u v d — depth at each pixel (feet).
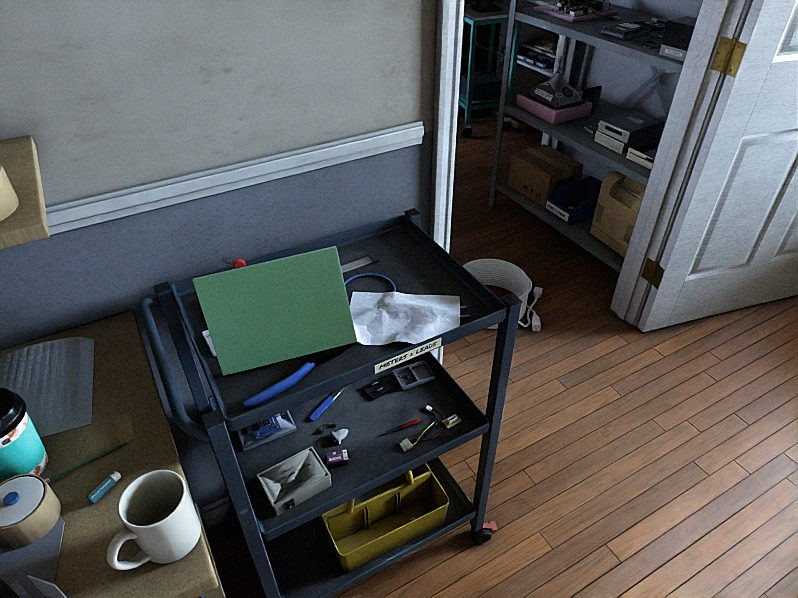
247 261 3.741
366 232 4.108
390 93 3.729
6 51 2.614
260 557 3.510
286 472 3.707
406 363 4.628
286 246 3.993
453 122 4.072
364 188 4.049
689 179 6.056
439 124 3.996
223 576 4.921
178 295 3.603
